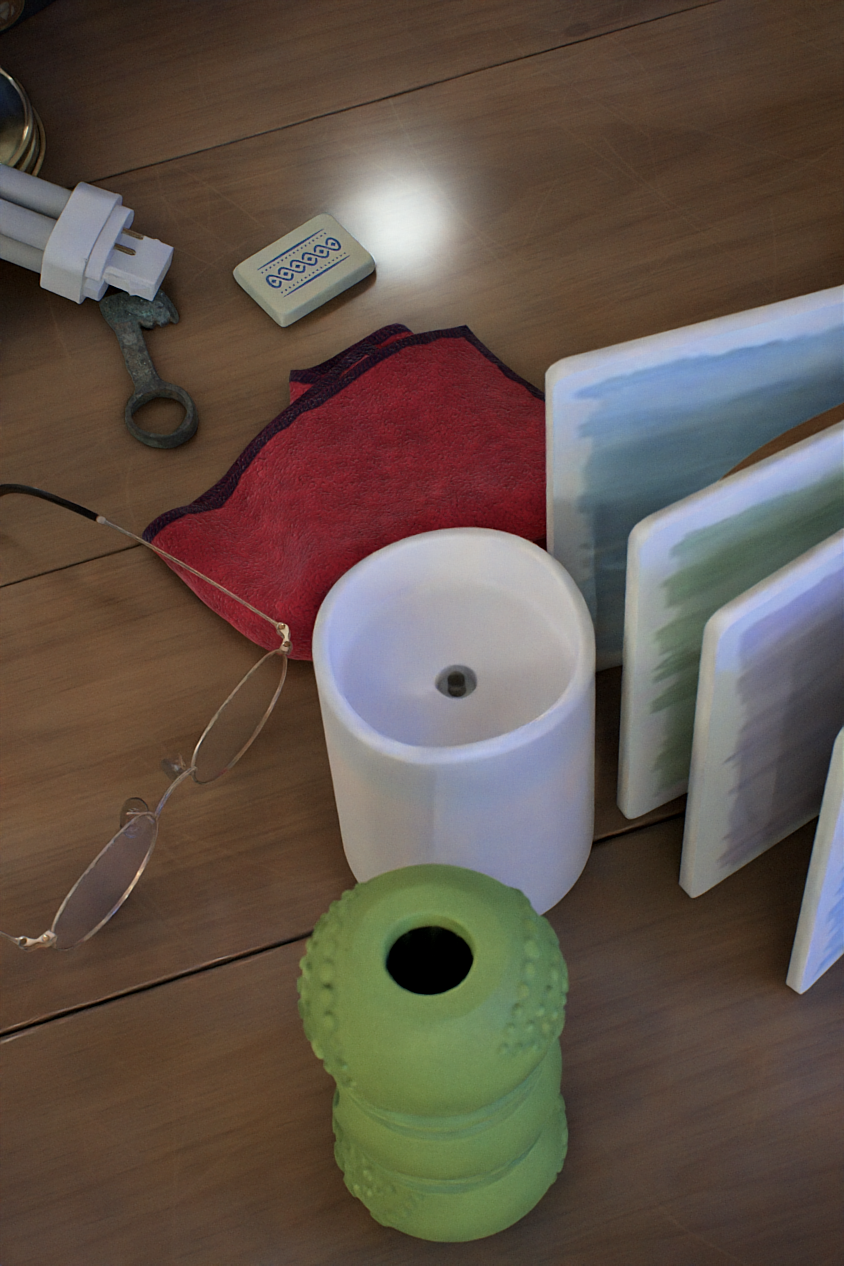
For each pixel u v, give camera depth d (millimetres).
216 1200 798
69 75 1001
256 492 900
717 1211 790
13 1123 811
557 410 730
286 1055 818
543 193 966
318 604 863
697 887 828
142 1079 816
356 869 834
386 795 755
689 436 761
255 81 996
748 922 832
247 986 829
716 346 724
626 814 843
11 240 940
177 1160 804
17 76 1001
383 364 913
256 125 986
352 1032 653
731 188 964
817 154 969
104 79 999
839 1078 807
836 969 824
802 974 801
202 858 850
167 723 873
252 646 885
